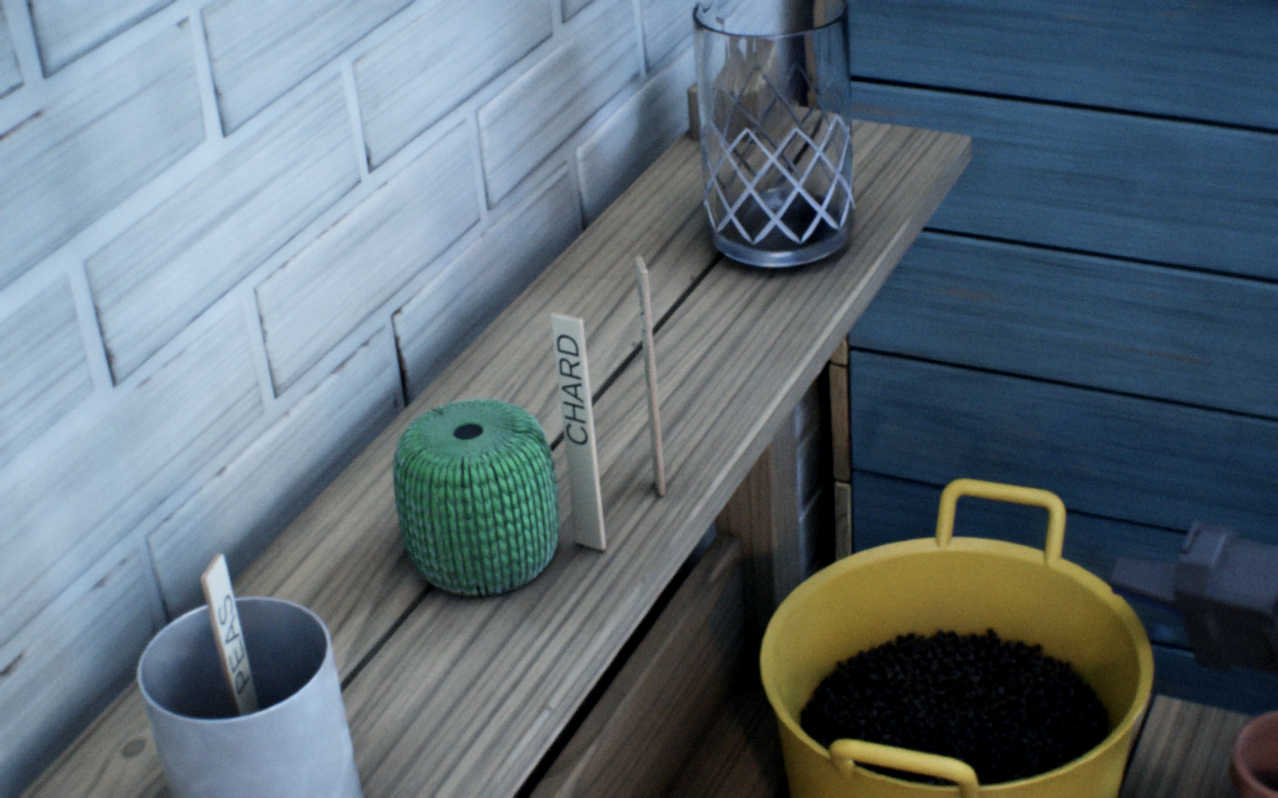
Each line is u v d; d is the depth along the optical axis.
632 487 0.976
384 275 1.077
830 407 1.727
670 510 0.957
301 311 1.008
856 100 1.561
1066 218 1.530
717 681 1.482
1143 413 1.586
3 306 0.807
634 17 1.313
